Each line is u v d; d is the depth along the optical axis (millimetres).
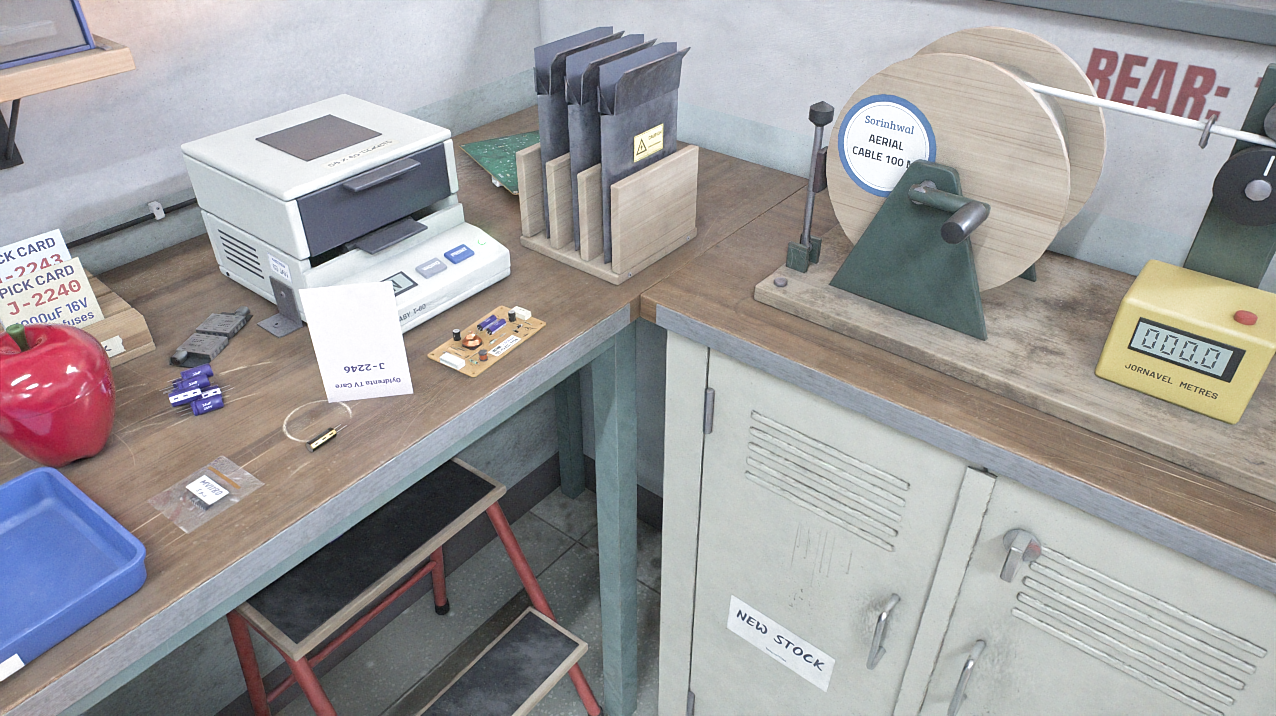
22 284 766
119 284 957
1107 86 911
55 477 664
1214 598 699
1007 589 828
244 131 903
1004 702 900
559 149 961
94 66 742
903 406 788
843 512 919
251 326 890
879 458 853
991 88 741
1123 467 721
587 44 914
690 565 1145
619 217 910
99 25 892
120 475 712
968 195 798
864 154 844
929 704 975
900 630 949
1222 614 701
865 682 1028
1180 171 905
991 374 795
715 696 1260
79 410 681
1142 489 700
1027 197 765
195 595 621
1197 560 693
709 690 1262
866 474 874
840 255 974
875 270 876
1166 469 719
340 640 1403
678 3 1194
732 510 1036
